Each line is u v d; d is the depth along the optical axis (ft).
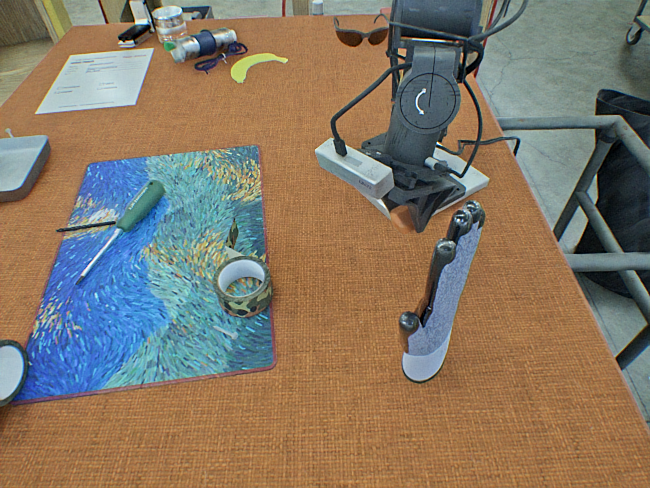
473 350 1.782
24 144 2.752
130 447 1.556
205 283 2.027
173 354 1.788
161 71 3.451
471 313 1.899
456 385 1.685
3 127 2.976
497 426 1.577
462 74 1.386
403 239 2.197
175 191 2.464
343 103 3.063
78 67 3.537
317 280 2.038
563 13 11.253
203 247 2.177
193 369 1.742
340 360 1.767
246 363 1.755
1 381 1.692
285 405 1.648
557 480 1.451
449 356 1.767
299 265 2.101
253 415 1.626
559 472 1.468
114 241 2.218
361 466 1.499
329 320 1.893
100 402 1.669
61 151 2.768
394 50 1.910
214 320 1.893
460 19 1.346
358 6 11.788
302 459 1.519
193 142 2.794
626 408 1.605
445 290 1.231
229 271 1.967
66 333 1.864
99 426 1.607
